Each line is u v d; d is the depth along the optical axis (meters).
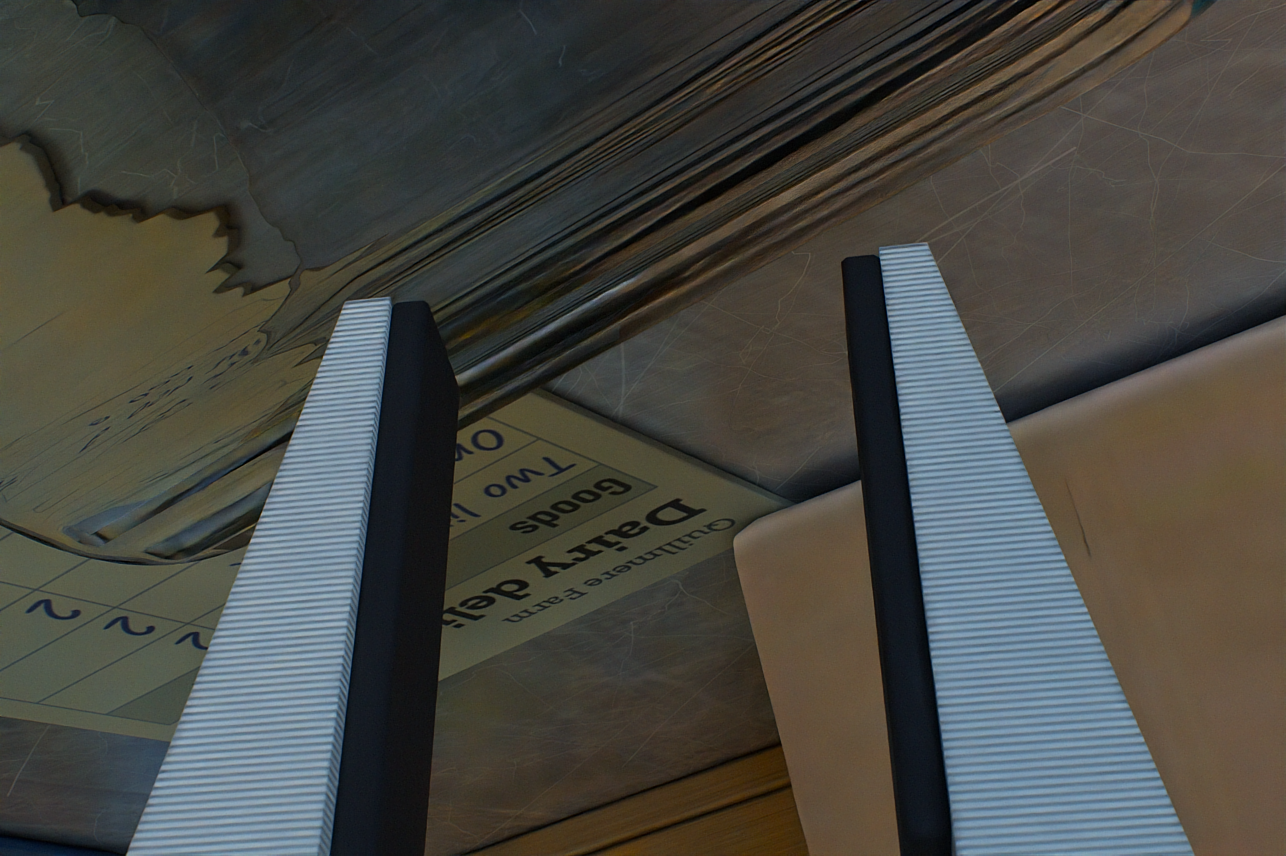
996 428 0.078
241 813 0.071
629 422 0.277
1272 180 0.247
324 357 0.087
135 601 0.297
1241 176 0.245
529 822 0.493
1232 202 0.251
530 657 0.368
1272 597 0.267
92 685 0.328
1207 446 0.280
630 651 0.377
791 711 0.299
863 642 0.297
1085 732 0.068
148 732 0.357
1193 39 0.213
